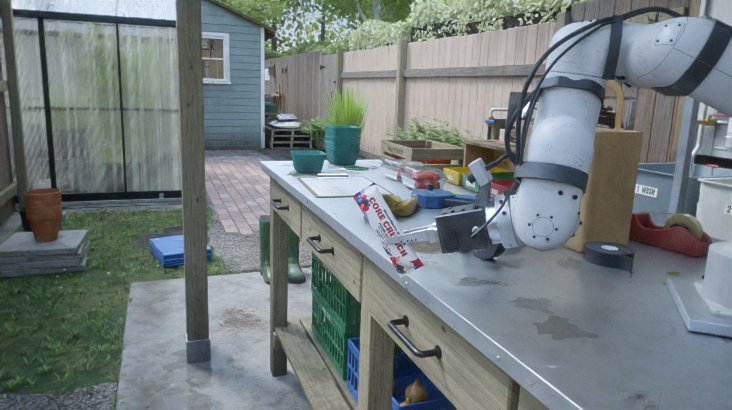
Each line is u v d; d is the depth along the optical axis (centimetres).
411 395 164.9
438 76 589.7
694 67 58.4
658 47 60.3
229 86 958.0
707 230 238.5
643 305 79.2
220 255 379.2
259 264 363.3
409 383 179.9
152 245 373.8
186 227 221.1
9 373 218.0
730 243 75.1
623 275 92.2
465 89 546.8
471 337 70.9
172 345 247.7
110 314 278.4
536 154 68.2
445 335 83.1
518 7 524.3
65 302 291.3
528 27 451.3
